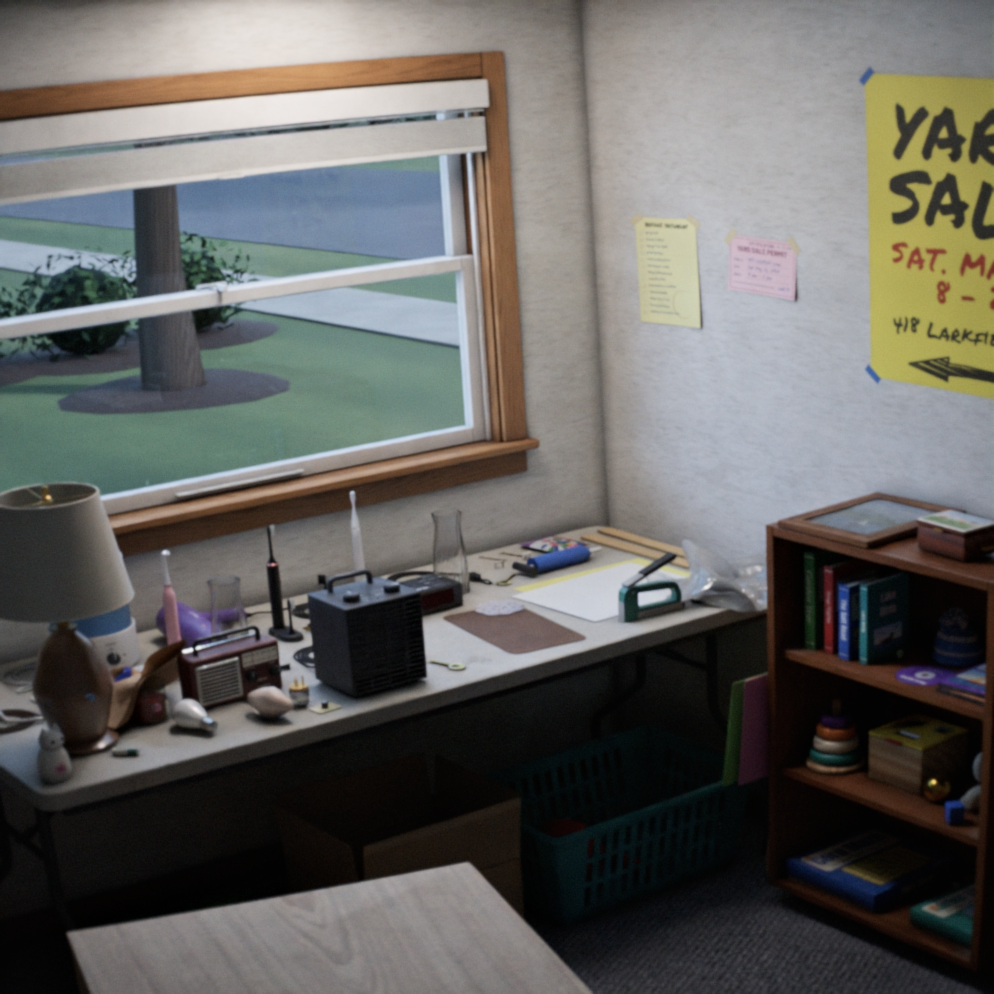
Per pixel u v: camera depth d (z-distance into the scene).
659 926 4.123
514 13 4.453
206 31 3.999
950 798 3.860
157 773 3.378
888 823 4.269
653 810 4.139
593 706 5.010
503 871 3.954
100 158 3.878
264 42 4.086
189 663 3.621
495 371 4.621
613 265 4.683
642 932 4.100
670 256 4.504
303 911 2.582
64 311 4.037
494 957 2.425
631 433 4.768
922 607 4.051
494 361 4.615
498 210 4.517
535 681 3.886
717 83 4.241
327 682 3.749
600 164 4.638
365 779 4.113
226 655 3.665
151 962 2.439
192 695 3.640
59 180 3.834
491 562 4.577
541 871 4.114
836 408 4.168
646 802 4.640
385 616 3.682
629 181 4.564
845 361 4.115
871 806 3.884
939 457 3.950
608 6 4.480
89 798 3.304
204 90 4.009
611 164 4.604
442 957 2.432
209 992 2.353
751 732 4.079
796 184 4.115
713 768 4.442
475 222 4.542
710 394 4.497
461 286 4.581
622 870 4.174
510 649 3.934
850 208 4.001
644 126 4.476
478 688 3.770
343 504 4.422
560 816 4.496
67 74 3.833
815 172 4.060
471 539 4.674
